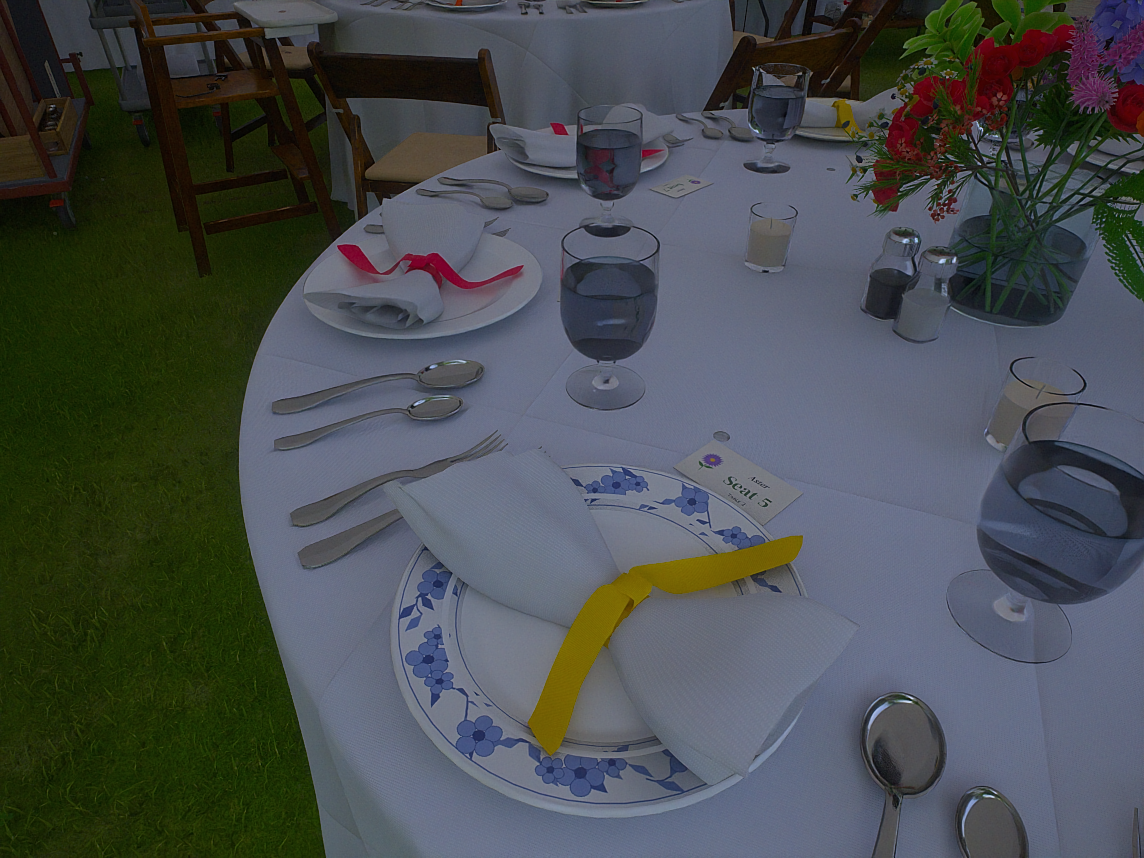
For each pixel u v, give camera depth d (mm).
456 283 764
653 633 396
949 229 929
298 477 555
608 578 431
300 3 2579
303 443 583
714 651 372
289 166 2603
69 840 1063
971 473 561
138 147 3605
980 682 418
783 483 549
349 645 437
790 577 451
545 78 2241
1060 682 418
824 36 1910
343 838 461
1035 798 367
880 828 340
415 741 390
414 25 2229
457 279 769
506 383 656
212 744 1178
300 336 719
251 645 1312
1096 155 1137
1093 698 410
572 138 1087
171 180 2617
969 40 747
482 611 448
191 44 5008
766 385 654
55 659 1302
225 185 2772
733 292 794
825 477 557
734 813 361
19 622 1366
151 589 1428
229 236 2759
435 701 385
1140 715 402
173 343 2151
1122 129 586
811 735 393
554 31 2190
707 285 807
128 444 1754
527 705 398
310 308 719
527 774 355
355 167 1976
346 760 392
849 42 2031
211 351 2116
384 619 452
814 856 345
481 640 431
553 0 2421
